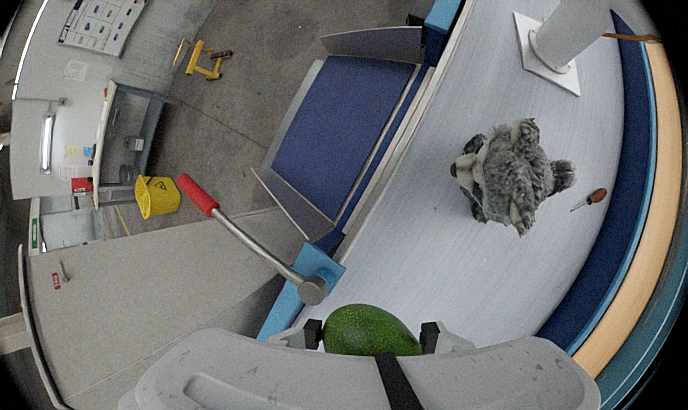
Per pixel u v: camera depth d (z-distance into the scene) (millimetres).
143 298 224
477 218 287
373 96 397
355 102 423
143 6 939
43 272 88
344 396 56
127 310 185
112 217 3320
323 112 479
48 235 2636
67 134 962
